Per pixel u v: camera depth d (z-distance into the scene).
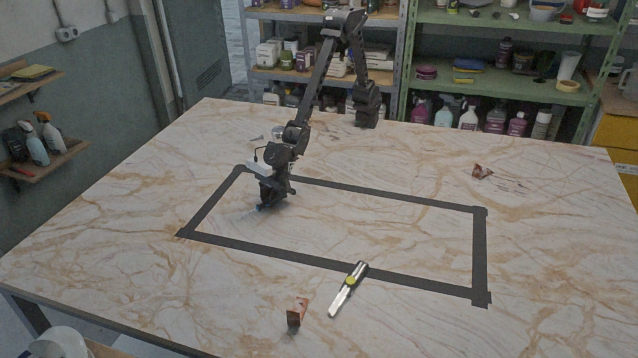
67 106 2.591
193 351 0.901
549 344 0.871
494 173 1.397
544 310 0.941
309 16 2.069
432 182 1.366
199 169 1.472
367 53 2.269
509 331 0.900
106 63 2.828
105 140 2.942
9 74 2.192
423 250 1.111
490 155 1.491
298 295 1.000
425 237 1.152
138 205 1.311
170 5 3.107
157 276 1.063
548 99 1.900
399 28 1.948
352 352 0.872
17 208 2.384
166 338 0.912
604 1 1.659
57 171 2.603
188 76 3.492
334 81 2.225
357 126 1.697
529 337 0.886
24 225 2.446
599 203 1.249
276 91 2.583
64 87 2.545
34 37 2.302
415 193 1.319
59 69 2.490
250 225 1.216
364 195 1.319
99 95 2.819
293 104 2.455
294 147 1.224
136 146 3.260
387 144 1.576
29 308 1.185
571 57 1.958
